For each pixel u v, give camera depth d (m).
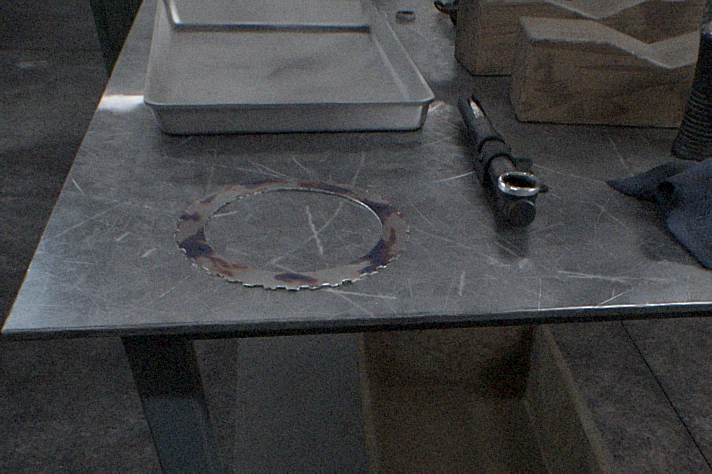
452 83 0.916
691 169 0.649
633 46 0.811
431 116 0.830
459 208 0.667
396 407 1.432
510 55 0.934
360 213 0.648
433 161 0.740
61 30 3.719
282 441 1.346
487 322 0.635
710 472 1.678
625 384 1.896
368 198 0.665
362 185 0.689
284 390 1.451
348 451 1.339
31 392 1.725
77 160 0.688
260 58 0.934
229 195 0.651
